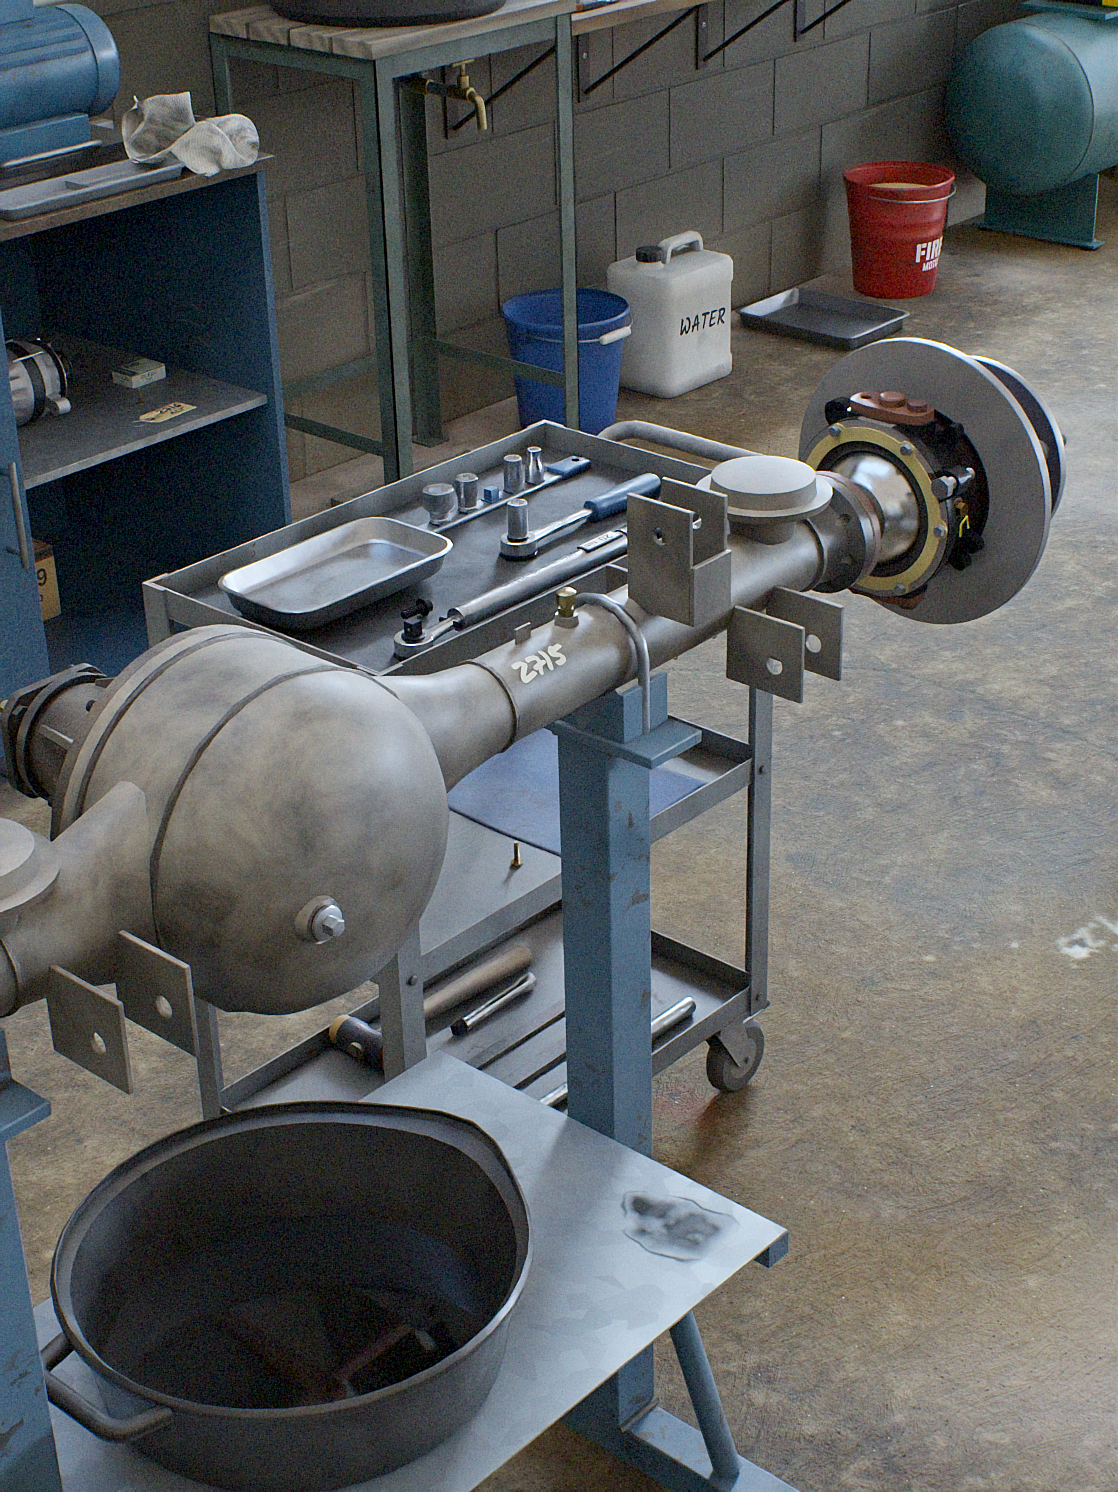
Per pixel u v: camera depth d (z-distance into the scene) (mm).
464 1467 1900
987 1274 2720
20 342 3842
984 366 2418
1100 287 6044
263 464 4050
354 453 5079
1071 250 6341
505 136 5141
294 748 1691
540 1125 2297
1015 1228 2790
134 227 4051
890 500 2304
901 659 4153
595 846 2141
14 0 3605
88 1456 1921
